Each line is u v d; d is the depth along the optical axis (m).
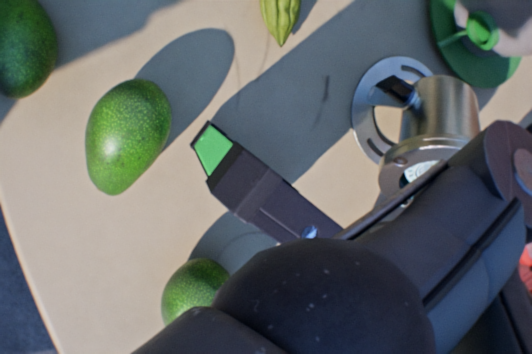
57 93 0.289
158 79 0.305
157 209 0.323
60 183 0.302
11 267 0.987
